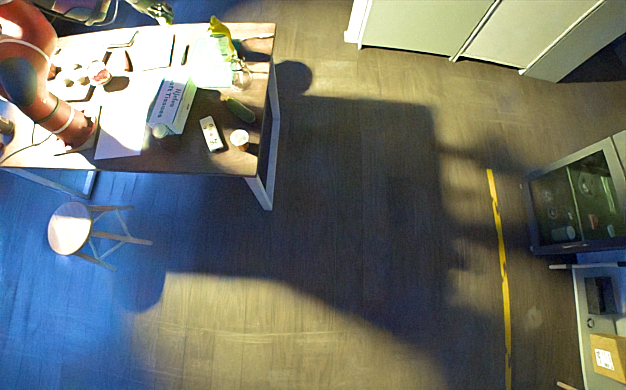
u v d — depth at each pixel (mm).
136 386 1208
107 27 2013
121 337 1285
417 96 1826
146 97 897
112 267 1354
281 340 1323
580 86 1988
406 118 1762
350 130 1717
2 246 1393
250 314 1359
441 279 1438
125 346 1272
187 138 849
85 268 1390
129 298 1354
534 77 1960
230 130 861
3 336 1221
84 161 815
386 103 1795
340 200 1568
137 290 1370
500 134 1758
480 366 1286
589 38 1463
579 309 1183
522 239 1520
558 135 1788
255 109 889
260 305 1375
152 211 1513
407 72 1894
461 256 1481
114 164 814
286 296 1393
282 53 1912
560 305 1388
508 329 1348
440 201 1584
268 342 1318
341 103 1782
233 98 857
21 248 1399
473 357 1303
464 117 1788
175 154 830
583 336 1136
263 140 1676
